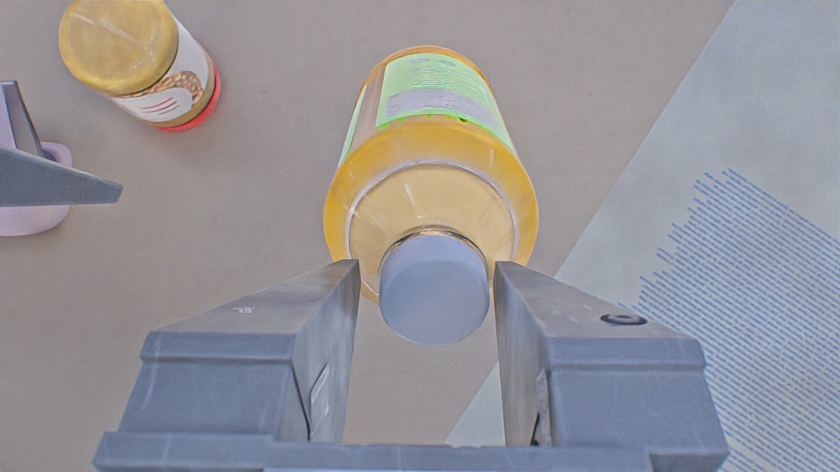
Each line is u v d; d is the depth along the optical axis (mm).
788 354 501
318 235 510
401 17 528
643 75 524
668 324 503
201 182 514
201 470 89
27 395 497
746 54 525
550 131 519
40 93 521
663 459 94
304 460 89
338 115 520
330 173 515
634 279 507
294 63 524
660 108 521
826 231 511
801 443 494
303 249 509
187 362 104
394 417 496
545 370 105
